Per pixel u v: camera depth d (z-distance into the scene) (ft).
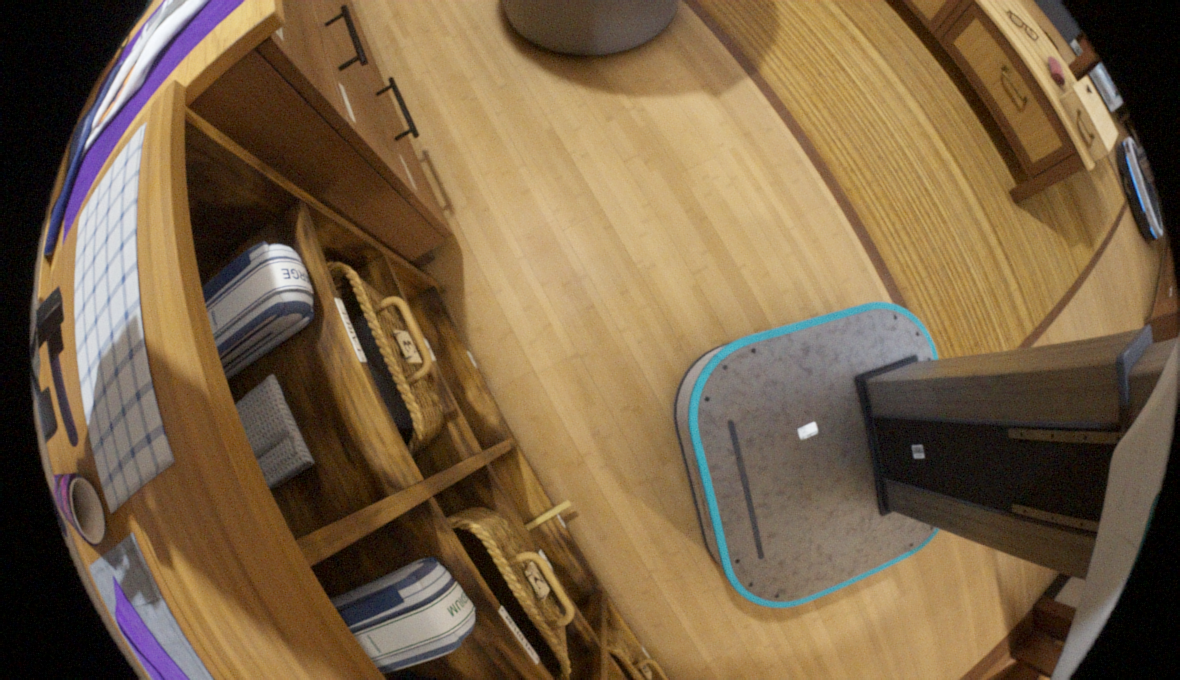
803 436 2.789
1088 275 3.749
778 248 3.746
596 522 3.592
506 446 3.092
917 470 2.299
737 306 3.711
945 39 3.392
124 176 0.755
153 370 0.725
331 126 1.752
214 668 0.670
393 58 3.898
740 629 3.515
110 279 0.735
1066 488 1.125
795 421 2.797
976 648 3.433
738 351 2.828
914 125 3.849
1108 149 2.061
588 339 3.694
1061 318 3.708
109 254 0.740
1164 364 0.553
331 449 1.615
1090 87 2.126
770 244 3.748
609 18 3.285
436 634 1.321
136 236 0.746
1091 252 3.775
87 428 0.712
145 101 0.958
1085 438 1.018
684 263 3.736
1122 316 3.714
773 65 3.884
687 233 3.754
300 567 0.742
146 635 0.649
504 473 3.368
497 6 3.938
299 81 1.387
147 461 0.702
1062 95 2.358
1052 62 2.345
